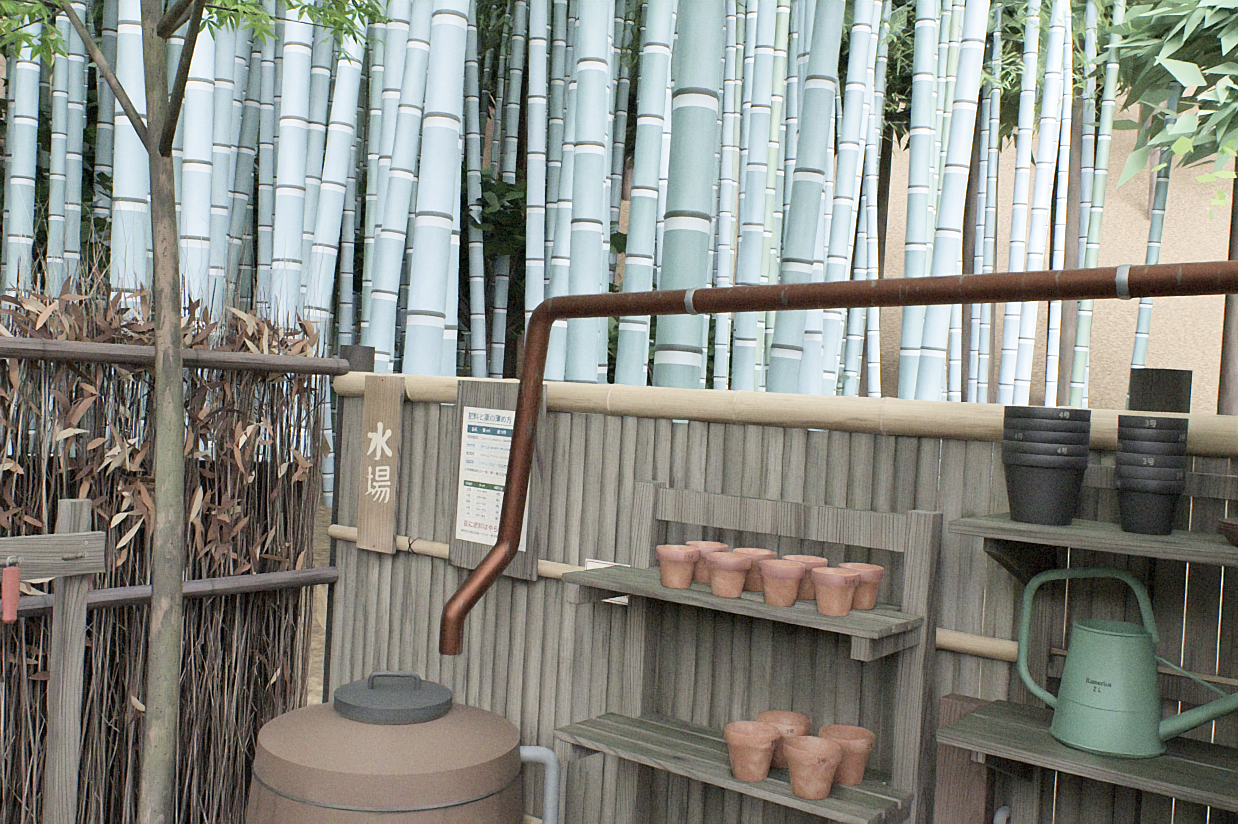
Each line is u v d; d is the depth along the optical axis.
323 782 2.044
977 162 15.665
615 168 13.708
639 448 2.378
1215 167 12.241
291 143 5.044
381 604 2.838
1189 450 1.744
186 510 2.675
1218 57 13.329
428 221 3.860
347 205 11.775
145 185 5.162
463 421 2.628
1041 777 1.831
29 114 5.416
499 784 2.167
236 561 2.817
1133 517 1.628
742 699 2.219
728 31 8.720
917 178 7.156
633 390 2.372
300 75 5.058
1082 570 1.669
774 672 2.177
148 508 2.612
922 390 6.348
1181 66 12.320
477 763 2.122
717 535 2.269
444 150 3.879
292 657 2.959
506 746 2.221
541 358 2.384
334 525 2.932
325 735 2.153
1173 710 1.764
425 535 2.752
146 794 2.363
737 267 6.662
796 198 3.765
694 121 3.405
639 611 2.218
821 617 1.788
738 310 2.098
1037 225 11.001
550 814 2.312
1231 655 1.716
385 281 6.280
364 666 2.872
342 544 2.938
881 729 2.053
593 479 2.451
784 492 2.174
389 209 6.293
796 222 3.759
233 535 2.779
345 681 2.914
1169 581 1.768
